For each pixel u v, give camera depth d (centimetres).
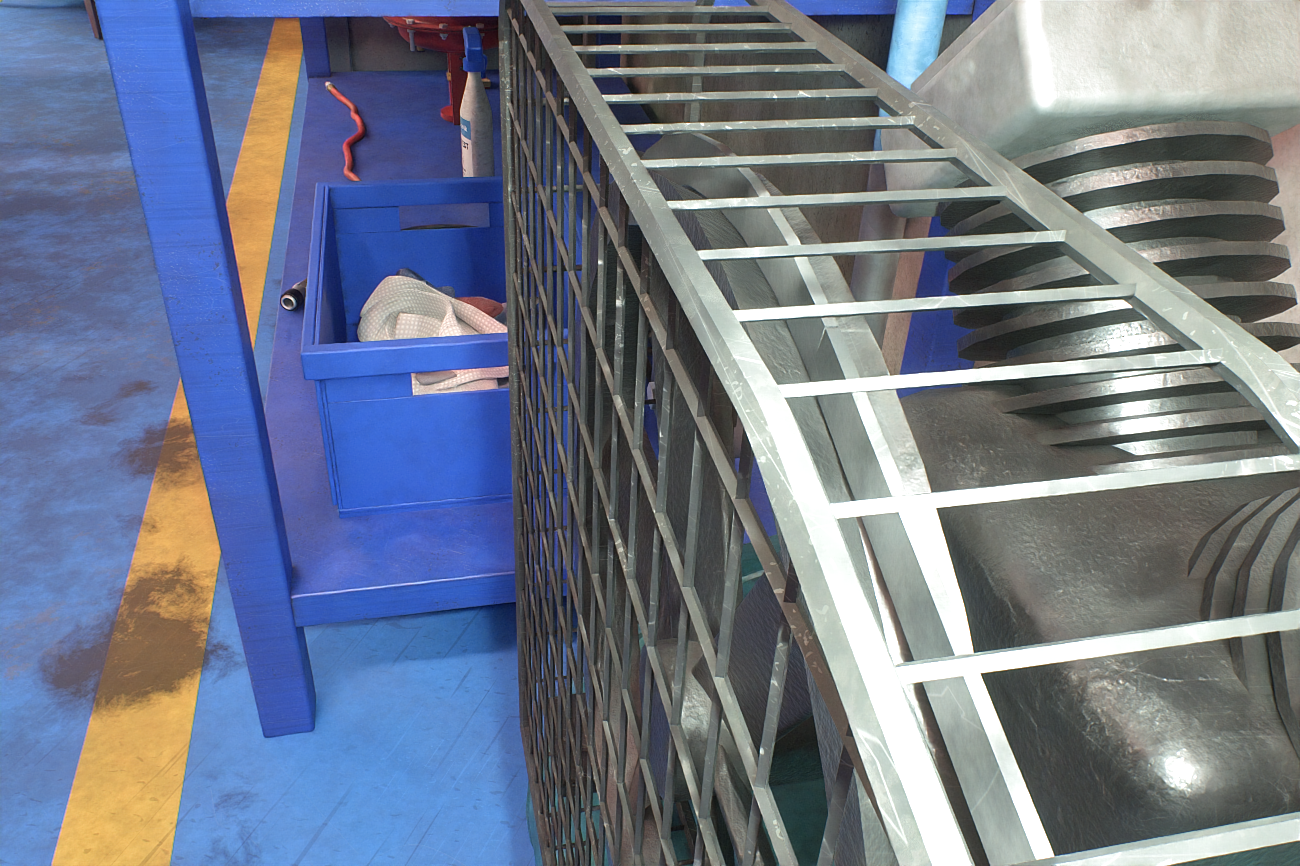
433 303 117.7
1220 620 10.1
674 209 16.3
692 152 24.8
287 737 107.3
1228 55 31.5
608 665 24.1
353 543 104.9
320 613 100.1
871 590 16.9
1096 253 15.3
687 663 28.7
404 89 227.6
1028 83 30.5
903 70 47.6
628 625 21.0
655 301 29.5
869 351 18.6
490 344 99.2
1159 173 30.9
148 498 137.8
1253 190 33.0
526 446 39.6
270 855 96.4
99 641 116.9
